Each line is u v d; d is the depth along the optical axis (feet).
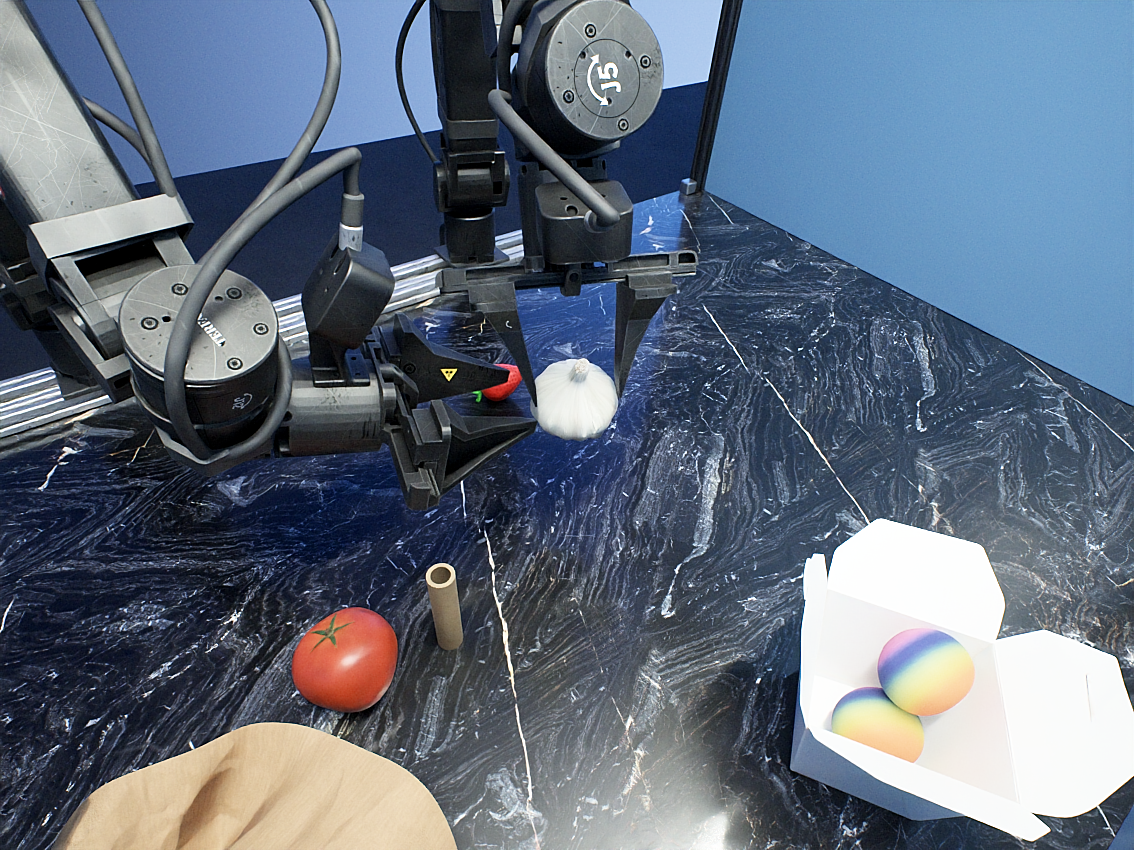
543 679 1.417
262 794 1.166
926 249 2.592
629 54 1.016
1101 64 1.955
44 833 1.160
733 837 1.214
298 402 1.126
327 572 1.585
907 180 2.545
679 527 1.746
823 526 1.775
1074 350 2.315
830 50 2.585
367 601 1.533
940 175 2.441
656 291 1.303
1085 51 1.973
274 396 1.105
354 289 1.016
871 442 2.035
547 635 1.494
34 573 1.539
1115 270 2.128
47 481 1.744
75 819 1.008
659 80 1.037
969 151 2.332
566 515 1.755
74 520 1.656
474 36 1.912
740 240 2.996
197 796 1.098
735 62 2.947
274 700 1.353
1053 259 2.256
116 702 1.333
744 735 1.353
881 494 1.874
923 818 1.208
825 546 1.726
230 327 0.929
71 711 1.315
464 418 1.238
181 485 1.759
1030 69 2.098
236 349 0.920
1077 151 2.084
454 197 2.267
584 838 1.200
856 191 2.730
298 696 1.361
